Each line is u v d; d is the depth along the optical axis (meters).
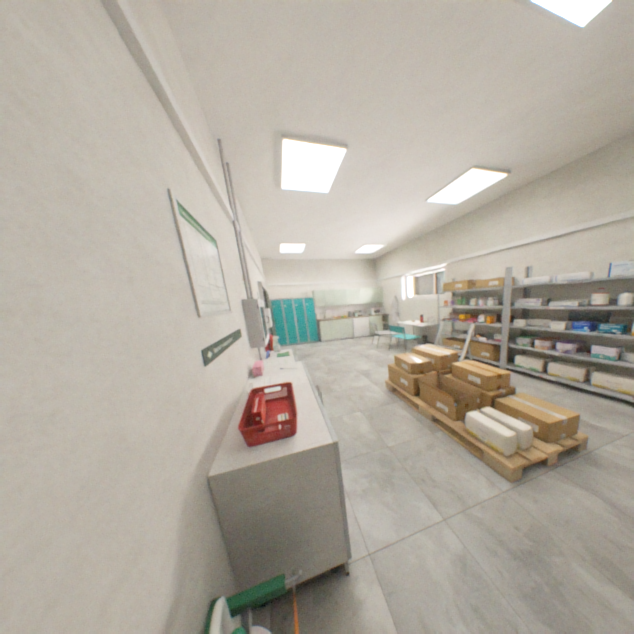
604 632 0.547
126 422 0.293
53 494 0.196
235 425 0.714
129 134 0.411
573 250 1.877
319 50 0.881
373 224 2.981
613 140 1.569
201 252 0.717
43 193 0.231
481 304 2.528
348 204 2.308
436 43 0.885
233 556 0.557
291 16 0.771
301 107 1.131
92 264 0.279
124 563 0.257
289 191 1.959
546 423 1.093
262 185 1.832
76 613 0.199
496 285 2.345
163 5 0.721
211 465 0.540
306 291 5.088
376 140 1.404
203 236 0.768
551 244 2.017
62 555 0.196
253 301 1.401
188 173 0.723
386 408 1.733
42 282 0.216
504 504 0.891
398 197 2.228
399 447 1.273
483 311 2.796
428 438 1.334
